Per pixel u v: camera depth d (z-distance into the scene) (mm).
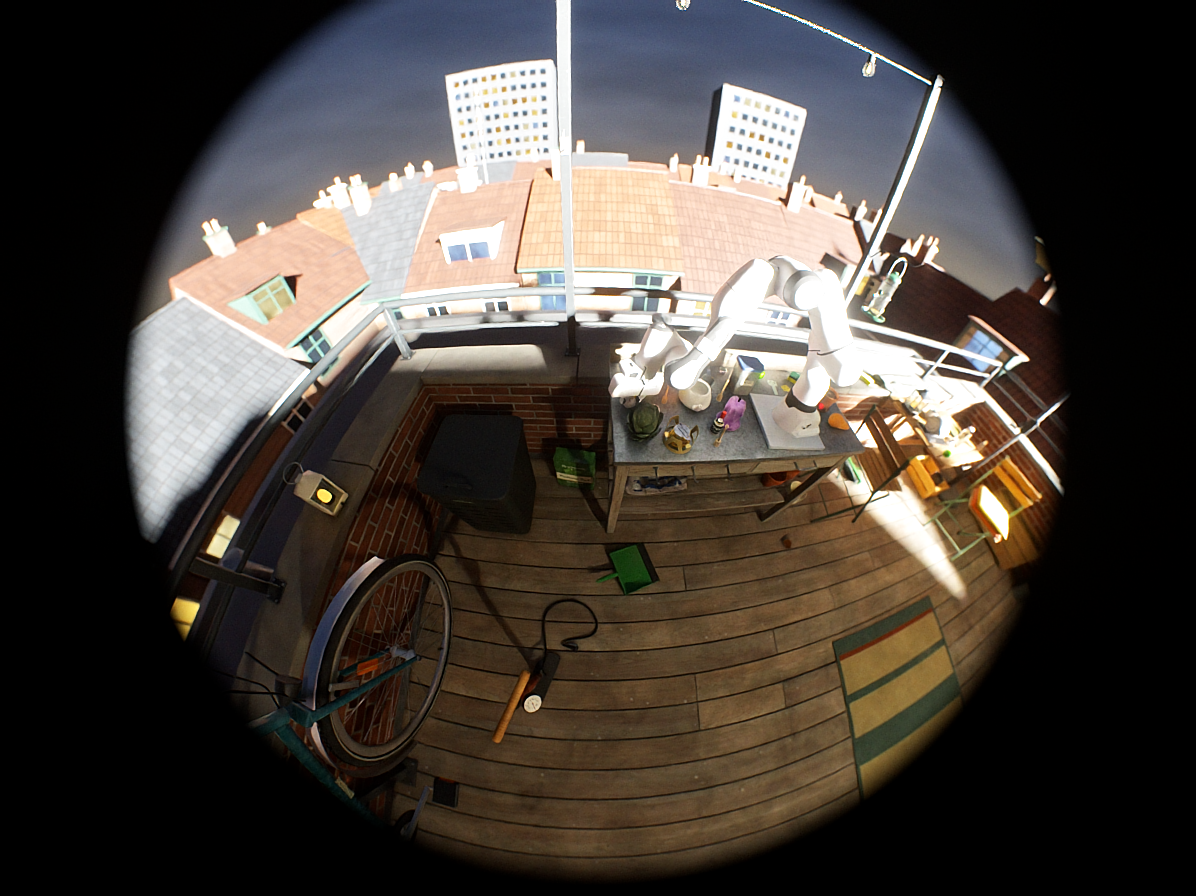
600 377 1246
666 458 830
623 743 733
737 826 396
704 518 1535
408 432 1174
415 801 430
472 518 1243
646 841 398
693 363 679
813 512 1507
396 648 565
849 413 1477
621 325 1246
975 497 931
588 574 1316
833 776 450
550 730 769
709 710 813
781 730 684
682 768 633
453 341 2840
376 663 448
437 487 986
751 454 838
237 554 693
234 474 414
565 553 1393
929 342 1137
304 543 614
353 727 454
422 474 1020
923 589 982
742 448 855
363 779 362
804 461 912
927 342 1139
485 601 1179
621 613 1174
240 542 1014
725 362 1146
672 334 732
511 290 1103
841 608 1052
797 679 843
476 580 1251
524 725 775
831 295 521
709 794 529
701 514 1554
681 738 734
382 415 1048
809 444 840
